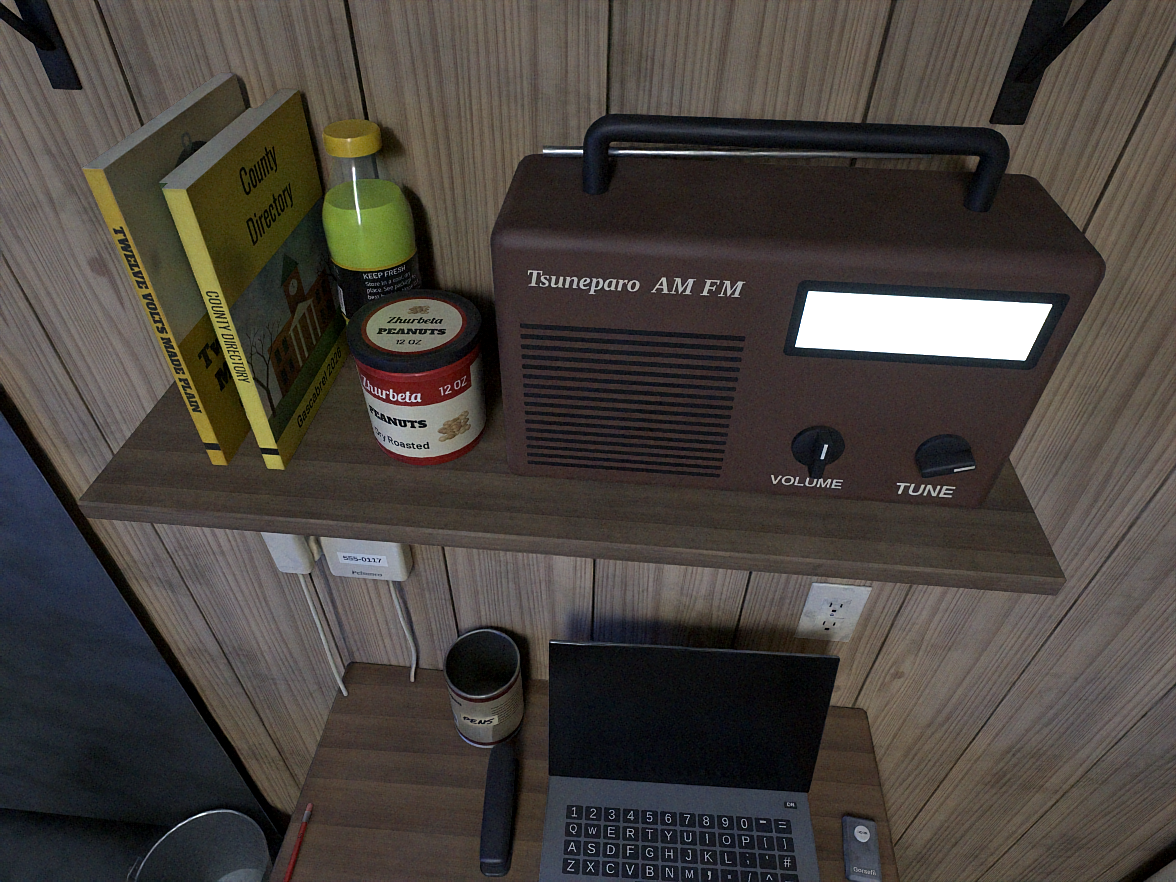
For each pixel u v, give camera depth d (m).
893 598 0.925
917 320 0.459
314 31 0.558
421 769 1.025
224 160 0.482
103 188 0.449
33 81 0.604
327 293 0.655
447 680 0.973
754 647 1.023
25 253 0.714
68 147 0.638
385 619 1.067
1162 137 0.548
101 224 0.685
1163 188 0.572
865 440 0.526
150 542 1.001
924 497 0.556
